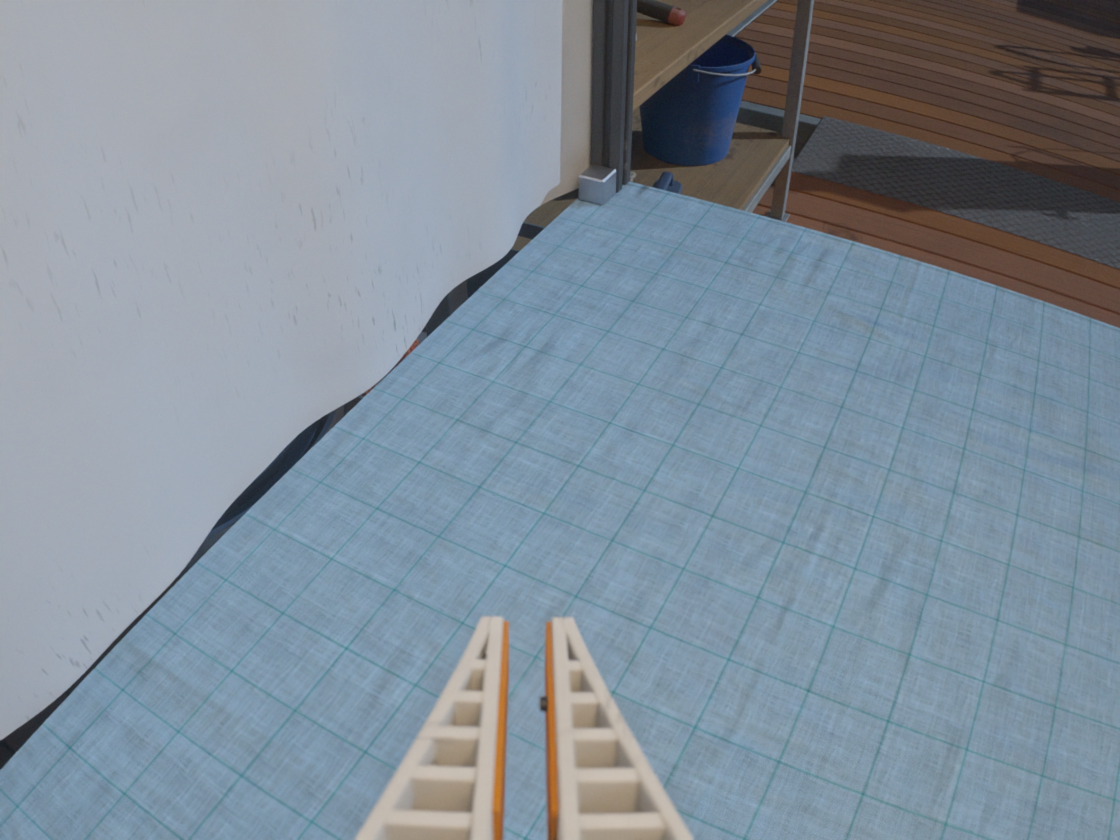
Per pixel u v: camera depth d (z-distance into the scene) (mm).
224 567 512
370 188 560
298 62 461
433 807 116
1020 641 460
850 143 2785
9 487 374
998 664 450
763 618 482
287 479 567
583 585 503
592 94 796
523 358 658
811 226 2370
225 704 441
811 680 451
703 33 1224
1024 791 389
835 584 498
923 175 2624
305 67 467
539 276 741
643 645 471
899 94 3174
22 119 325
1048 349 665
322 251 542
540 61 738
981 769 402
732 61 2068
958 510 538
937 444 584
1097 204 2541
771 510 543
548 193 834
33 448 384
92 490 427
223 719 434
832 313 700
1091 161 2813
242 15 419
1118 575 490
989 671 447
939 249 2292
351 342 599
